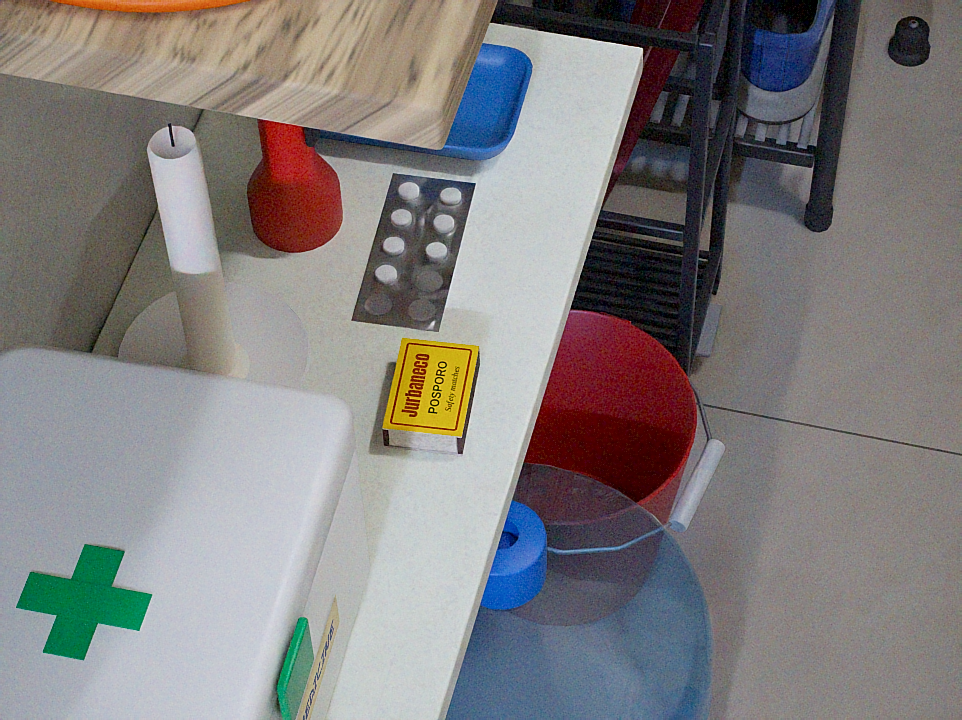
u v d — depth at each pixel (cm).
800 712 181.7
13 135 92.8
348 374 105.3
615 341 183.8
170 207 94.9
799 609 187.6
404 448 102.5
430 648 96.2
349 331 106.8
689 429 176.9
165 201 94.8
